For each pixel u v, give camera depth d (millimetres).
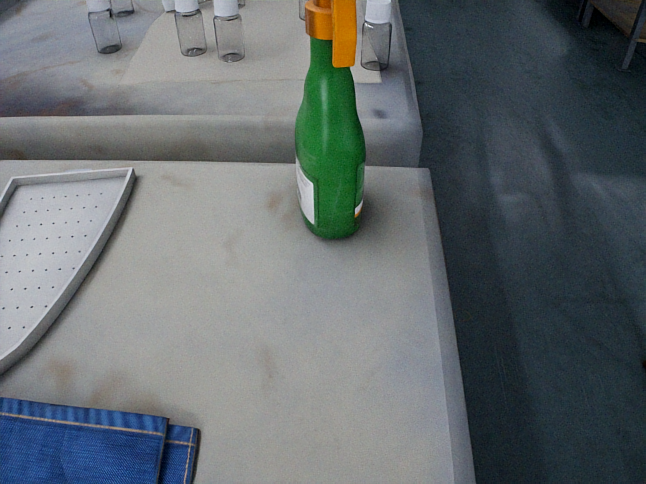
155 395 310
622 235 1634
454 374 325
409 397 309
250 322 352
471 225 1672
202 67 652
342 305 363
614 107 2290
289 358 330
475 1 3378
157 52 693
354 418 299
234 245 408
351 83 343
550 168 1913
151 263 393
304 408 304
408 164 593
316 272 386
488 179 1858
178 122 571
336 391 313
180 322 352
